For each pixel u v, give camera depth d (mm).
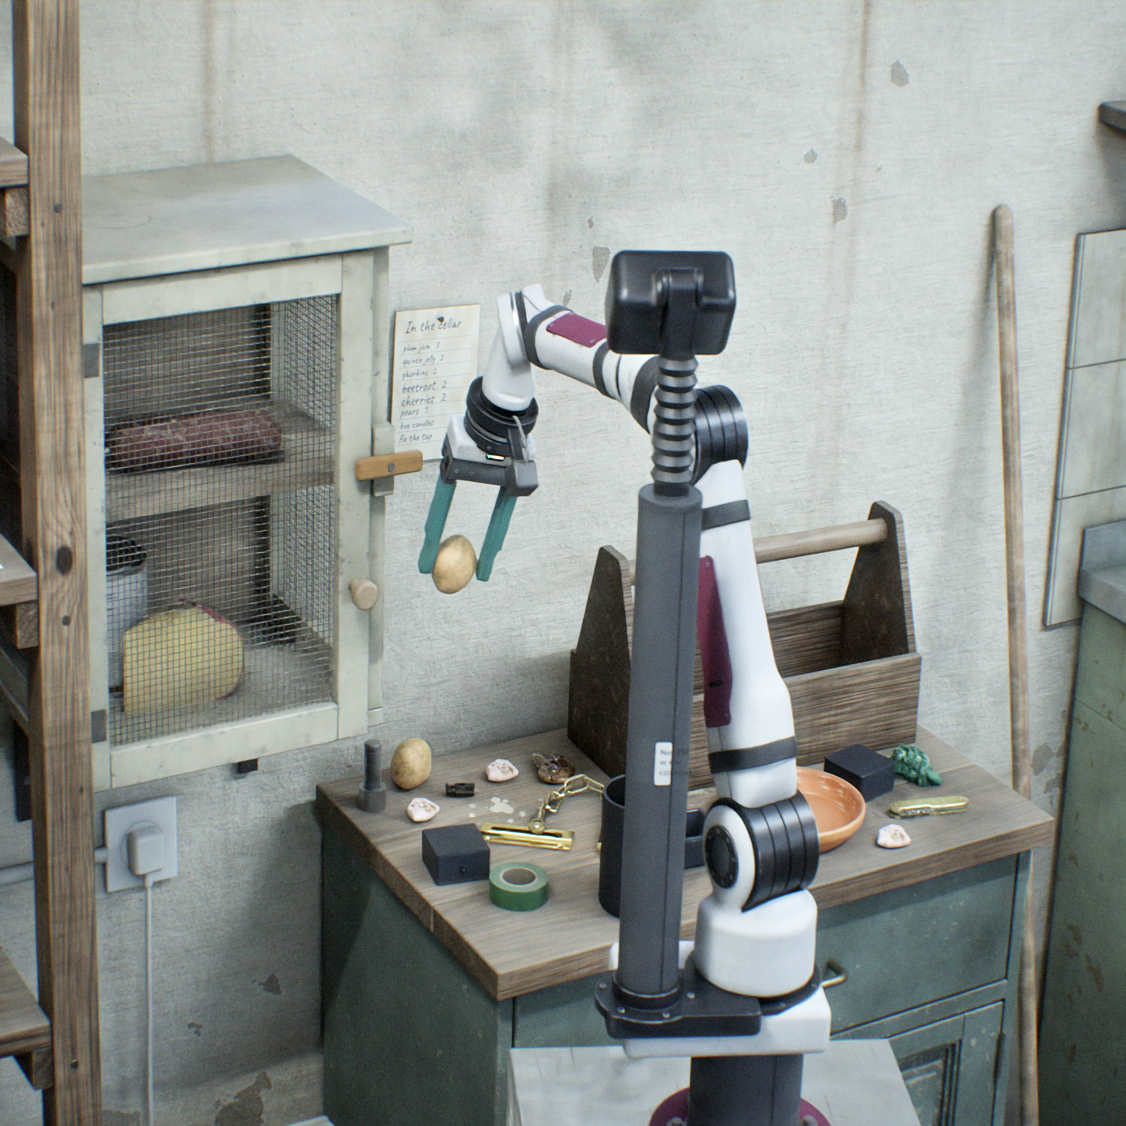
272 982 3023
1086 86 3282
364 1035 2944
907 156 3166
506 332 2443
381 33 2766
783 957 2234
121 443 2545
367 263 2514
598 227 2970
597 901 2739
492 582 3028
